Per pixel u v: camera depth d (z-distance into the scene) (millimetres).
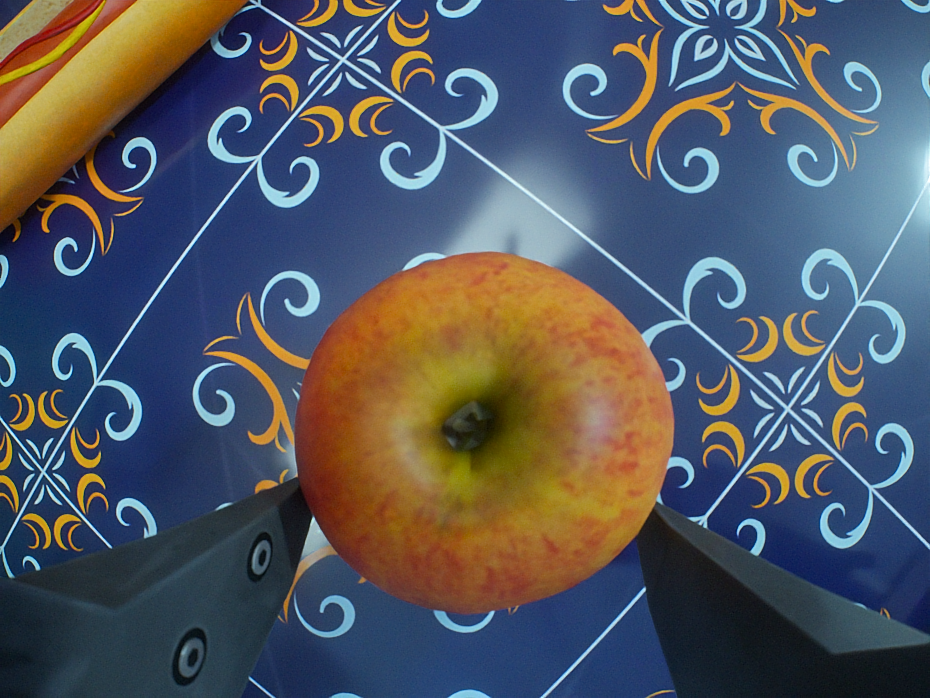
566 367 76
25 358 150
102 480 147
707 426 136
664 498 136
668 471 137
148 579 60
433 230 142
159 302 147
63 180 151
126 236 148
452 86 143
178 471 145
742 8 138
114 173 149
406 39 144
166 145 148
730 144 138
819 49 137
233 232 146
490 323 78
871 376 133
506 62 142
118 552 65
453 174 142
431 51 144
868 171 135
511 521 73
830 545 133
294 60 146
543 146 141
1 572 149
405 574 79
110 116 135
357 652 140
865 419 133
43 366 149
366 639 140
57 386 149
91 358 148
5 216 136
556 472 72
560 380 75
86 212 150
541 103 141
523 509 72
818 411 134
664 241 138
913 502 131
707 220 138
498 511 73
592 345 78
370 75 145
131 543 68
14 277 151
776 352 135
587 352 77
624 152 140
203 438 145
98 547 146
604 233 139
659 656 135
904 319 133
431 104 143
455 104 143
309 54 146
